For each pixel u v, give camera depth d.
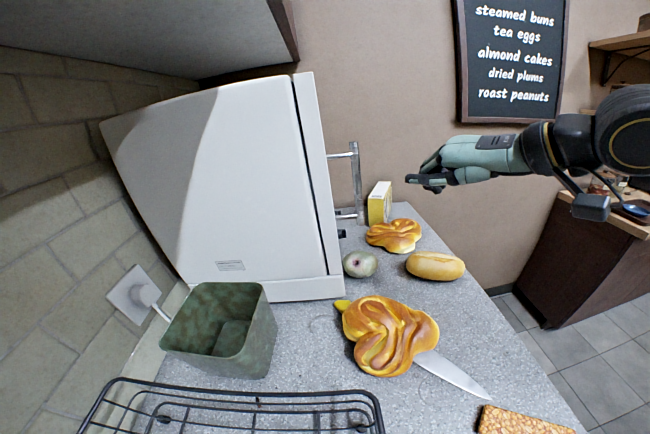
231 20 0.246
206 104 0.239
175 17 0.199
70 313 0.192
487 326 0.328
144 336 0.298
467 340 0.313
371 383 0.275
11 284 0.137
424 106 0.665
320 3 0.484
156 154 0.268
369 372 0.276
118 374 0.223
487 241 0.992
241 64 0.507
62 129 0.207
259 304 0.312
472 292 0.407
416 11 0.495
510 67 0.559
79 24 0.144
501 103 0.629
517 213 0.910
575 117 0.143
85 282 0.225
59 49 0.172
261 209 0.321
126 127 0.243
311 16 0.506
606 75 0.544
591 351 0.740
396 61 0.586
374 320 0.321
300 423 0.226
